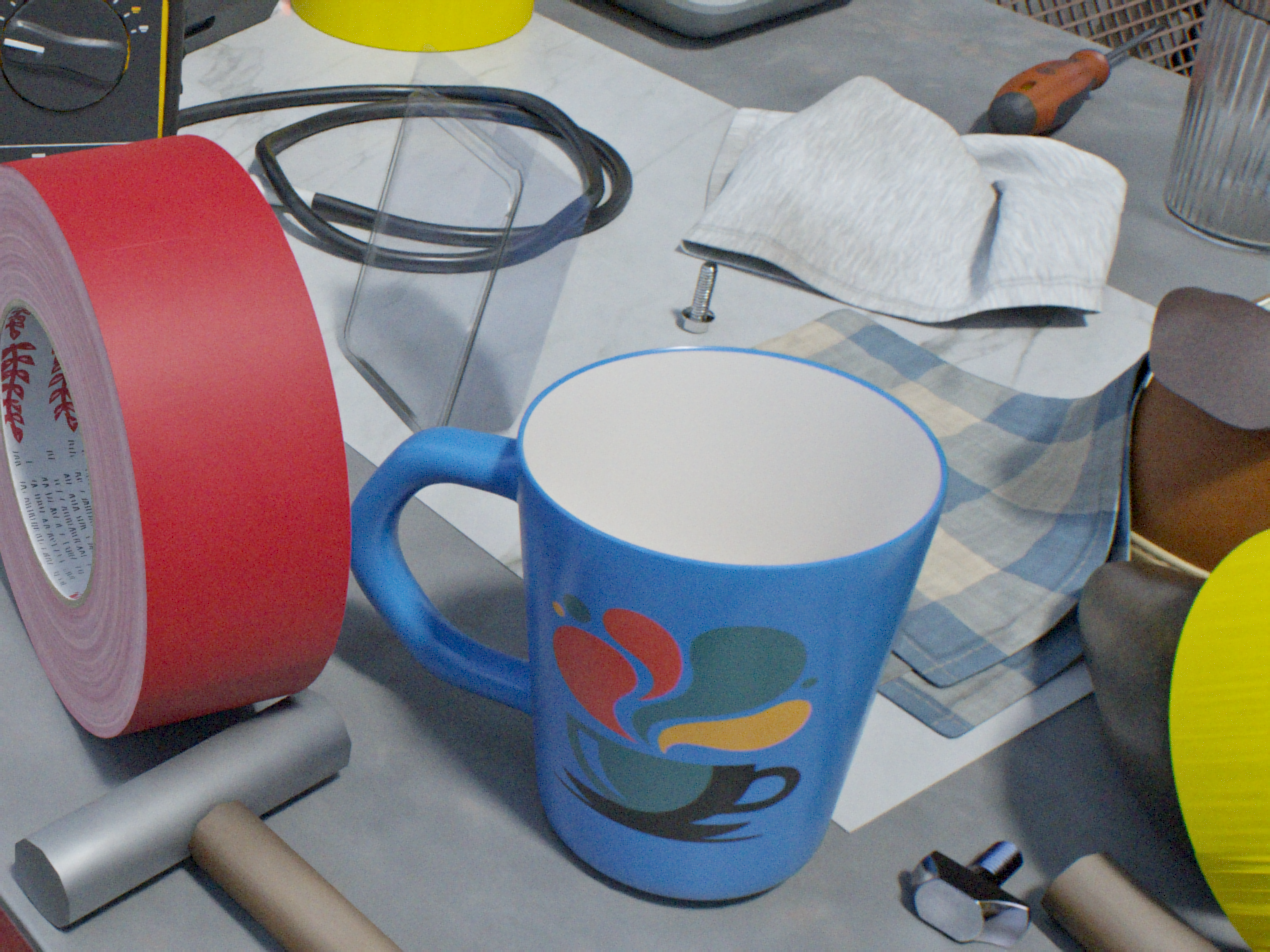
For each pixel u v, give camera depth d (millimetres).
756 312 670
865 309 671
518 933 449
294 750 471
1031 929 449
